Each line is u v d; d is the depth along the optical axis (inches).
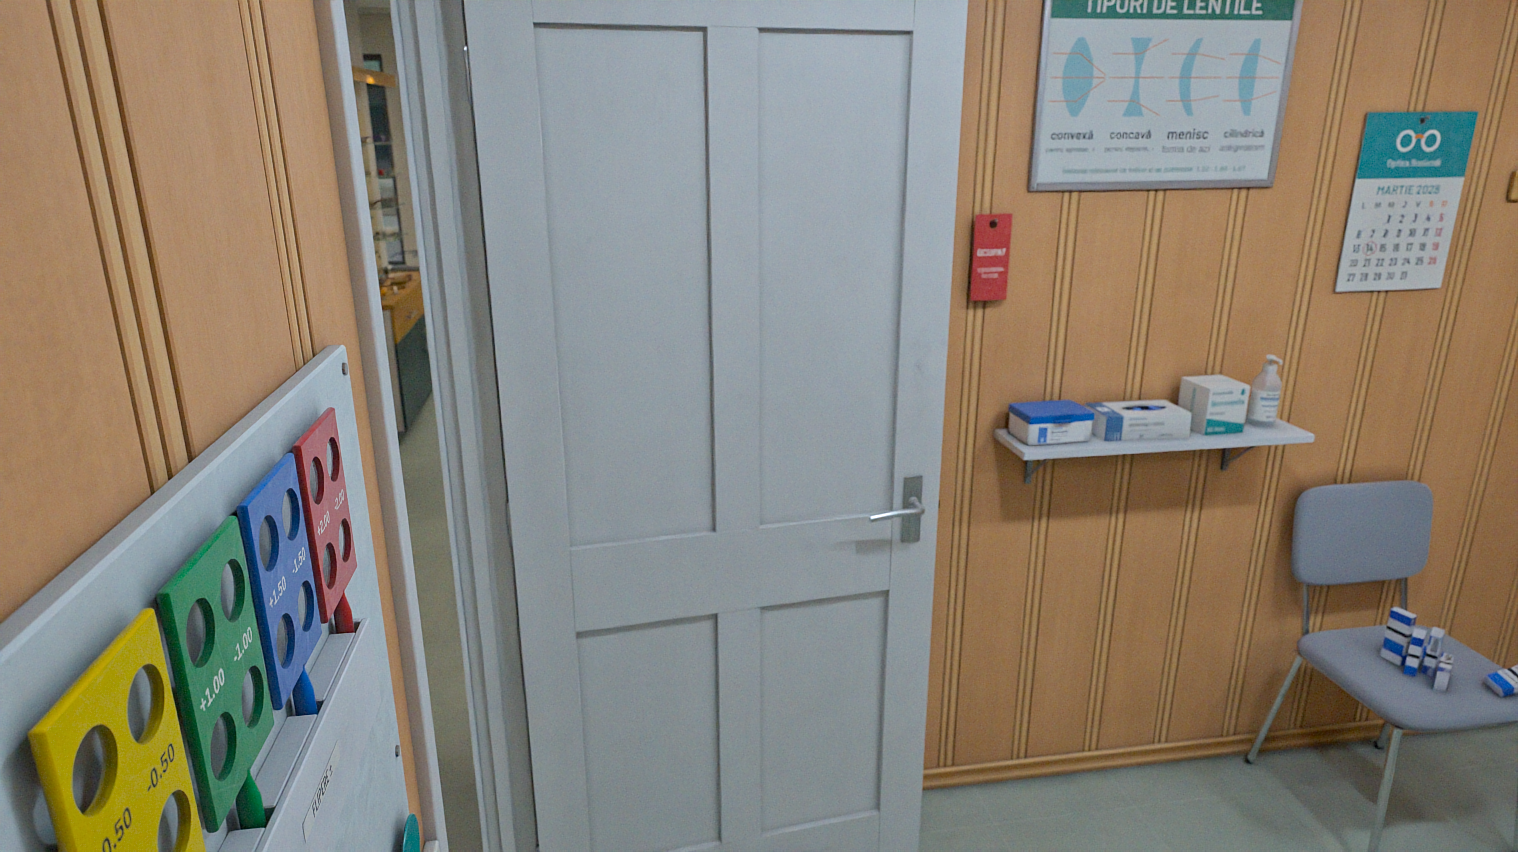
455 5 61.54
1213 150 89.01
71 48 14.68
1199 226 91.32
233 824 17.76
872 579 80.63
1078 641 103.50
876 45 68.15
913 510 76.84
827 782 86.35
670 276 69.08
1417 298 97.54
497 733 77.25
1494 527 108.01
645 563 74.62
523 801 80.09
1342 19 87.61
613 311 68.72
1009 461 95.58
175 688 15.73
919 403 76.89
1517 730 115.55
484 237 66.31
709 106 65.81
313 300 26.25
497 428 70.24
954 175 71.99
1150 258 91.50
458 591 73.31
